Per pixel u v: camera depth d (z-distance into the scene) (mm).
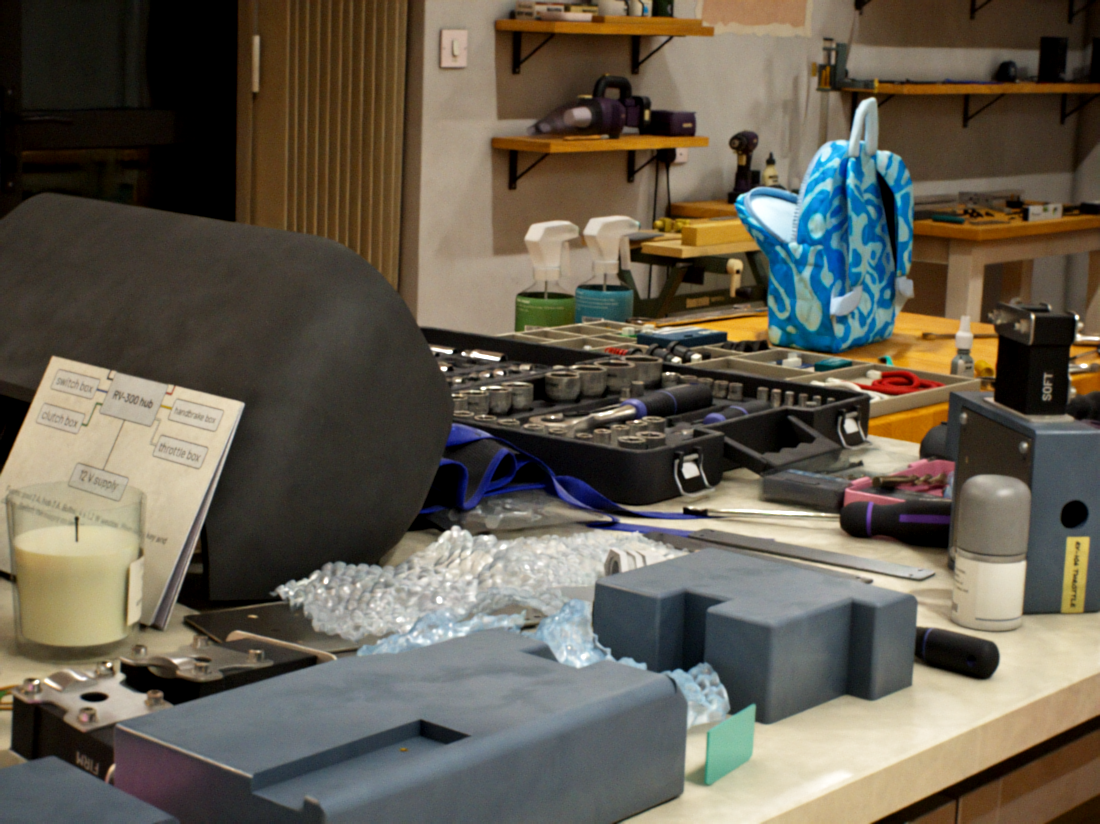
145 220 1596
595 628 1262
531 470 1672
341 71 4857
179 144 4785
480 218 5213
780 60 6050
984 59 6891
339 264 1441
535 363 2214
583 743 1003
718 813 1054
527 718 987
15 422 1791
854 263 2500
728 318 2798
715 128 5869
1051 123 7286
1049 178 7332
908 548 1596
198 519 1329
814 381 2279
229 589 1363
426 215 5071
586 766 1008
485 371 2125
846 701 1234
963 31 6769
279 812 895
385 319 1437
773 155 6092
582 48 5403
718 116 5871
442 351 2260
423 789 921
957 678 1285
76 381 1452
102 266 1568
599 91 5315
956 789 1264
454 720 981
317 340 1407
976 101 6891
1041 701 1260
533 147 5113
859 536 1623
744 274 5628
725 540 1589
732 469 1851
